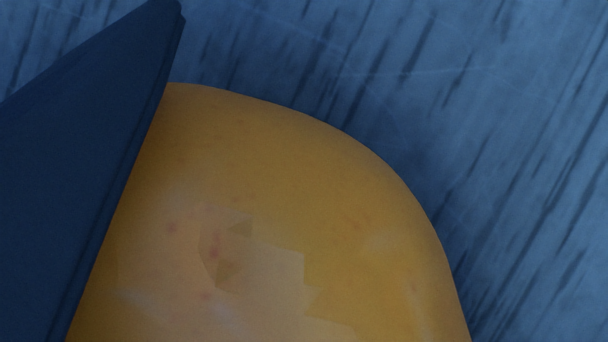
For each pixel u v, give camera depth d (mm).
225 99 74
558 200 99
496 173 99
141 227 61
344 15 94
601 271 101
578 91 94
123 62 52
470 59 94
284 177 66
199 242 62
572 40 92
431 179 100
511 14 92
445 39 94
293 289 61
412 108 97
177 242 61
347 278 63
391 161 100
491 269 103
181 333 59
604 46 91
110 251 60
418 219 74
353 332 62
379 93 97
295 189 65
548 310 104
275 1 95
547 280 103
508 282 104
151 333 58
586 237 100
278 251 61
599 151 96
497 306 105
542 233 101
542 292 103
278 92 99
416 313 67
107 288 59
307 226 63
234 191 64
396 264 67
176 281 60
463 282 104
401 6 93
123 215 61
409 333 66
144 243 61
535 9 91
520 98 95
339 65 97
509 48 93
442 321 70
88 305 58
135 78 53
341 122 99
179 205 63
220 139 68
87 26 99
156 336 58
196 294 60
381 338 63
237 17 96
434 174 100
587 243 100
